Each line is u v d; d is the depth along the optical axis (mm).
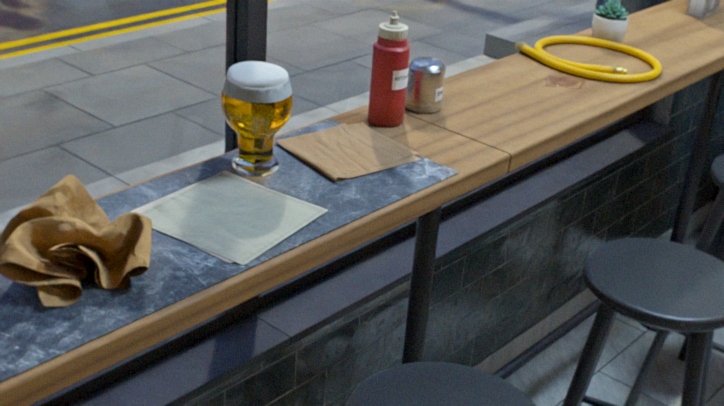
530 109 1933
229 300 1295
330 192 1541
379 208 1504
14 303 1206
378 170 1622
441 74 1847
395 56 1736
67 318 1186
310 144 1690
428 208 1587
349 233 1446
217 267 1316
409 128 1802
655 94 2123
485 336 2747
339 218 1466
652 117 3246
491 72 2116
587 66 2149
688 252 2090
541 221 2757
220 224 1418
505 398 1600
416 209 1561
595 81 2113
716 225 2522
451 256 2380
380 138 1741
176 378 1854
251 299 2054
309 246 1389
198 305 1252
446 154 1709
